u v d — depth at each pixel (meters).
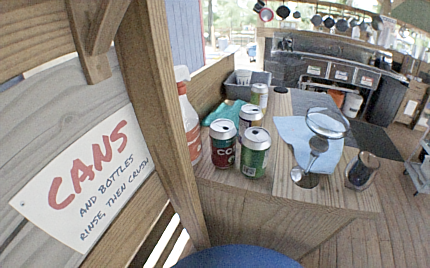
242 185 0.376
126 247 0.309
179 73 0.316
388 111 1.749
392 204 0.947
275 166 0.414
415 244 0.578
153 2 0.167
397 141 1.604
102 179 0.240
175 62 2.496
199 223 0.513
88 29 0.155
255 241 0.595
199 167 0.433
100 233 0.241
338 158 0.384
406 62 1.559
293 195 0.336
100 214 0.238
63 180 0.173
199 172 0.419
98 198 0.233
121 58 0.226
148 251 0.619
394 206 0.924
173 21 2.174
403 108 1.743
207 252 0.431
